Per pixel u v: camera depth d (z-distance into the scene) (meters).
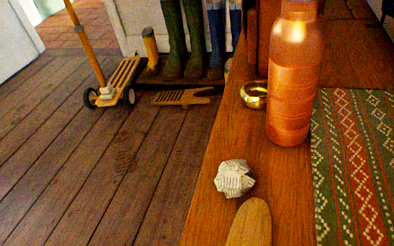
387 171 0.392
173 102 1.319
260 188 0.410
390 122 0.463
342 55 0.662
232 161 0.401
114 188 1.021
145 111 1.362
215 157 0.469
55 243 0.884
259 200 0.354
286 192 0.399
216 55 1.456
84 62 1.893
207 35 1.620
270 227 0.326
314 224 0.358
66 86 1.668
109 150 1.182
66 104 1.511
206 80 1.430
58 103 1.531
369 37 0.711
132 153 1.149
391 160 0.406
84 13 2.782
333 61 0.647
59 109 1.482
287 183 0.410
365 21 0.784
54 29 2.523
